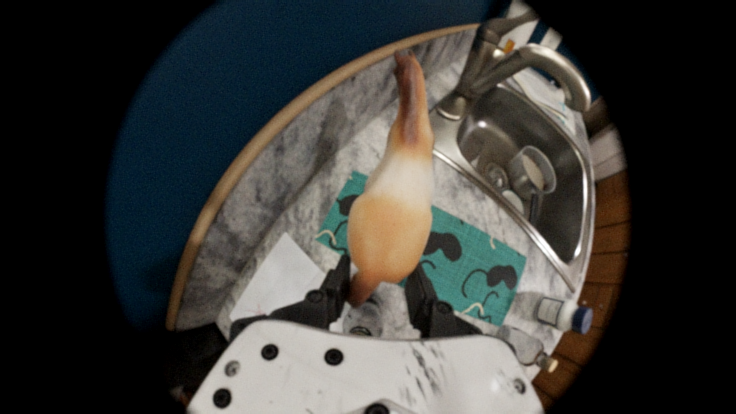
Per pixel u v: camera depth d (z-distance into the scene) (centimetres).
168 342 7.8
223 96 7.4
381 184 8.4
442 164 21.4
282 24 6.0
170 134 5.3
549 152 27.0
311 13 6.4
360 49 13.4
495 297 15.9
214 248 13.8
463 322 5.9
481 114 36.8
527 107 24.3
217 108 7.7
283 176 17.9
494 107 32.5
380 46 14.7
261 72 8.5
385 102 23.6
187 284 11.3
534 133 27.9
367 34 11.9
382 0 8.0
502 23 6.7
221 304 19.4
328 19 7.8
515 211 18.0
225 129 9.6
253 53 6.6
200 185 10.3
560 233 20.7
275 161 15.4
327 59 12.0
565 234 19.0
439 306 6.7
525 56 8.4
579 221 15.8
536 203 24.2
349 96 16.9
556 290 13.7
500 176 35.6
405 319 17.2
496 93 28.0
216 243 13.8
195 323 14.1
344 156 23.5
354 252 8.6
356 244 8.3
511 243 17.4
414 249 7.7
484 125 39.5
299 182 21.3
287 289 19.7
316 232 21.2
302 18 6.4
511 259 16.7
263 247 21.7
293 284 19.8
